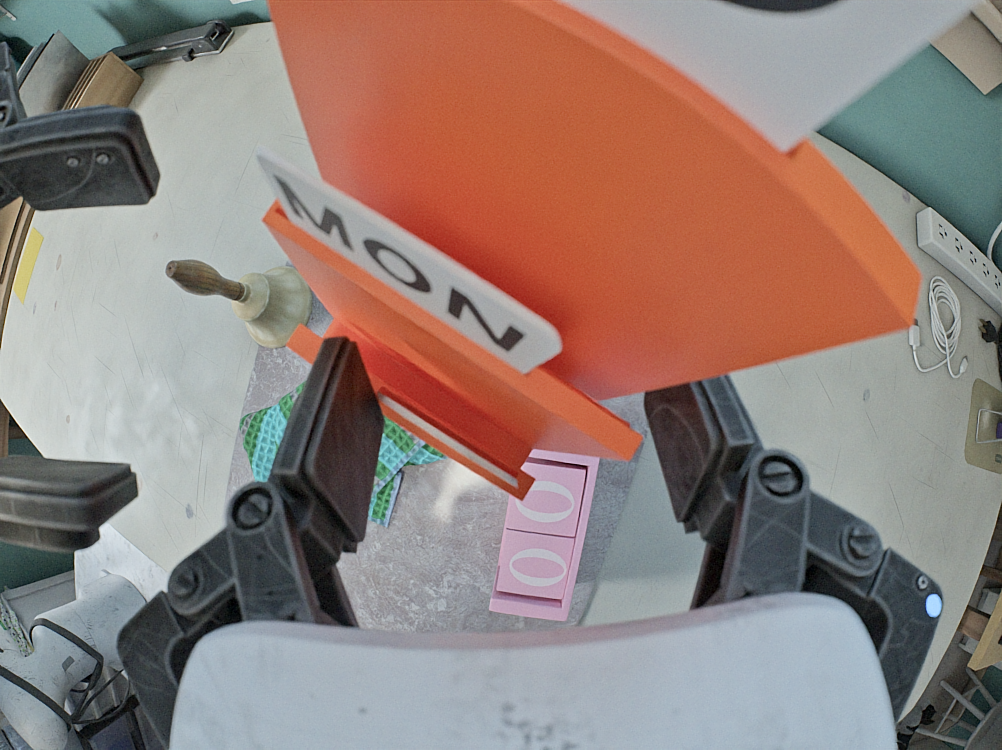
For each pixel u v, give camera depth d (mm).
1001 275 343
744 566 55
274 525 64
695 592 75
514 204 59
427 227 82
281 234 76
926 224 362
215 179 416
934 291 375
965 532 357
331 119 61
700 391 80
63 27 294
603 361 94
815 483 374
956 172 310
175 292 408
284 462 71
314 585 77
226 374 399
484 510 380
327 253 77
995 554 1009
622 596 374
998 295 342
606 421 82
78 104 328
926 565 358
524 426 119
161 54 434
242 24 454
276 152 414
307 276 103
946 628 346
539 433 115
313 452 74
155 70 441
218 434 396
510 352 72
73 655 266
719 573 75
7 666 130
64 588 827
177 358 403
